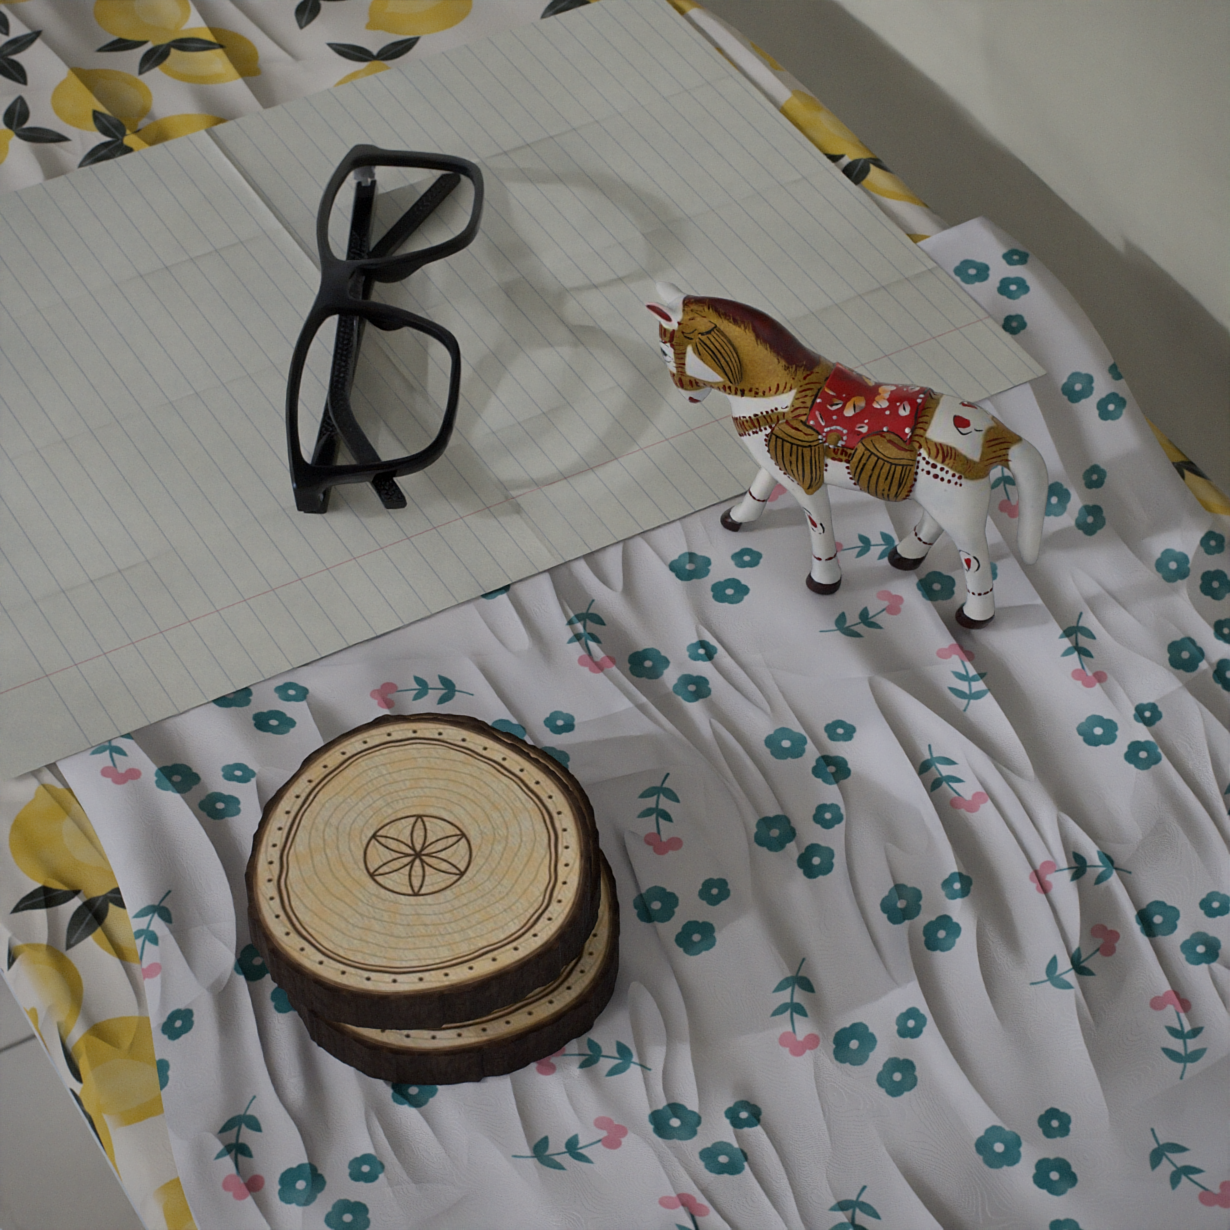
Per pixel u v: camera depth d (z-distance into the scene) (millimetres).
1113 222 985
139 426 898
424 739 774
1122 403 905
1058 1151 730
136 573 858
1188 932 774
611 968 753
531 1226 717
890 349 921
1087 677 833
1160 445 893
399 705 826
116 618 846
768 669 834
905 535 868
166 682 830
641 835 796
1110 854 791
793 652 838
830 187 972
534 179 975
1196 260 954
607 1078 745
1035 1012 758
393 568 859
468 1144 732
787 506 877
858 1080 744
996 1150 731
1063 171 1000
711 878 786
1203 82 921
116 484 882
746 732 819
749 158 982
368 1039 739
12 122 997
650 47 1021
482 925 735
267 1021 755
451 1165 728
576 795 775
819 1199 722
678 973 766
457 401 876
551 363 916
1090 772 810
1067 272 1018
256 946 743
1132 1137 733
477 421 899
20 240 955
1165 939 773
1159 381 993
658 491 880
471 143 987
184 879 785
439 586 854
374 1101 740
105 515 873
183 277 943
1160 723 821
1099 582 856
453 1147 731
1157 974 766
